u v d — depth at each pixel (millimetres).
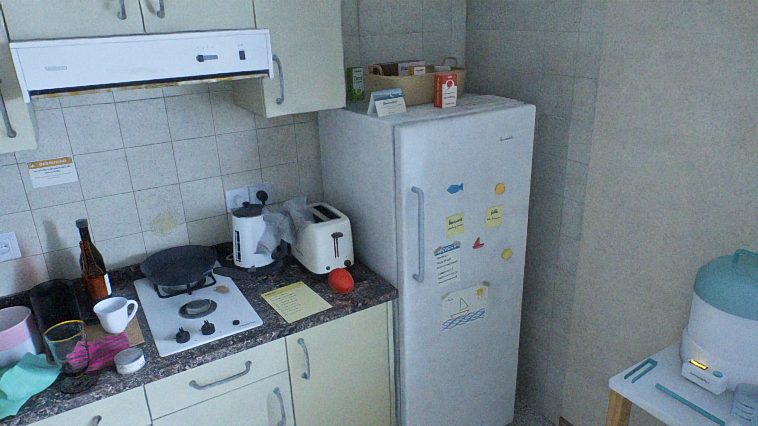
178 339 1466
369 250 1899
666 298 1758
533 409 2456
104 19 1336
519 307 2076
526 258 2292
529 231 2241
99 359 1404
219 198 1969
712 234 1583
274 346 1587
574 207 2008
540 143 2085
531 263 2272
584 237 1997
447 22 2254
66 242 1747
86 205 1745
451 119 1636
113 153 1741
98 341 1474
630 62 1689
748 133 1441
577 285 2077
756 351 1283
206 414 1536
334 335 1692
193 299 1696
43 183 1660
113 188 1772
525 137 1818
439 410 2010
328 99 1715
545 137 2056
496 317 2021
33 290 1388
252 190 2014
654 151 1684
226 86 1863
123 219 1817
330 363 1718
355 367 1778
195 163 1886
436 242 1749
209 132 1879
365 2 2037
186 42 1347
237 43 1411
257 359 1570
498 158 1781
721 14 1435
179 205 1901
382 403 1895
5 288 1695
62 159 1668
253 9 1523
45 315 1355
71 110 1644
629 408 1415
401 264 1720
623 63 1711
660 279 1762
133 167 1784
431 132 1606
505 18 2102
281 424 1666
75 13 1302
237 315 1597
